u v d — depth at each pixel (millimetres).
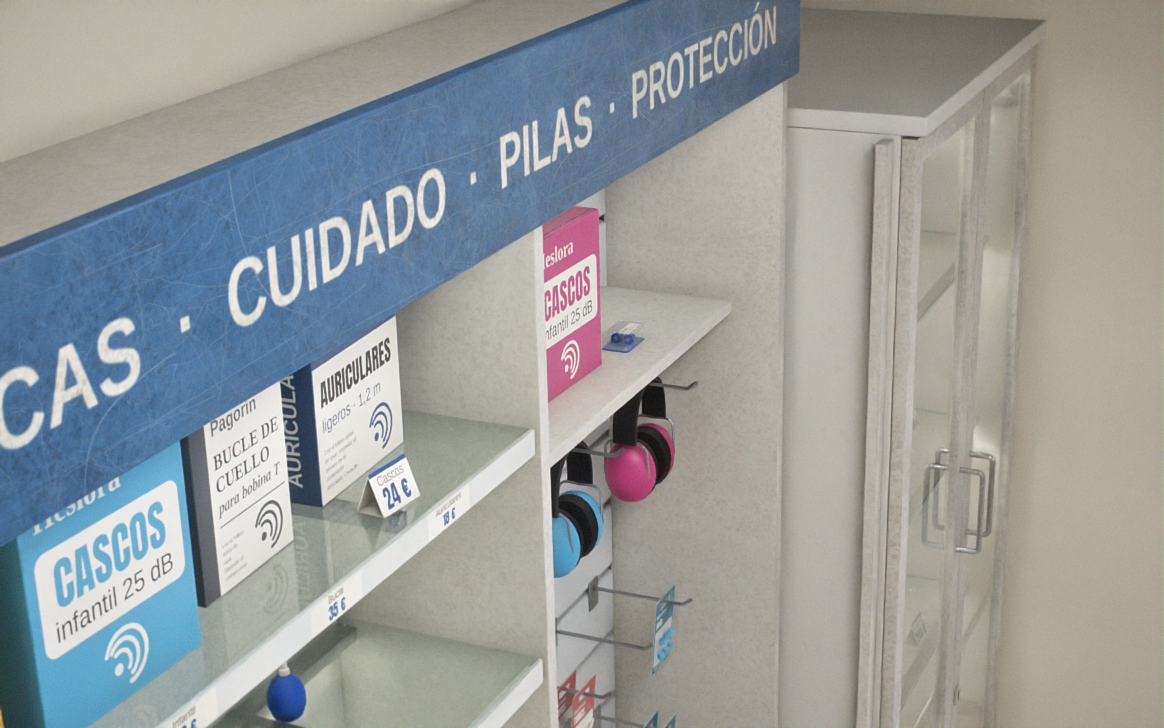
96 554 1195
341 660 1877
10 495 1016
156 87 1544
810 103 2269
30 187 1289
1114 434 2988
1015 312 2917
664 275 2344
